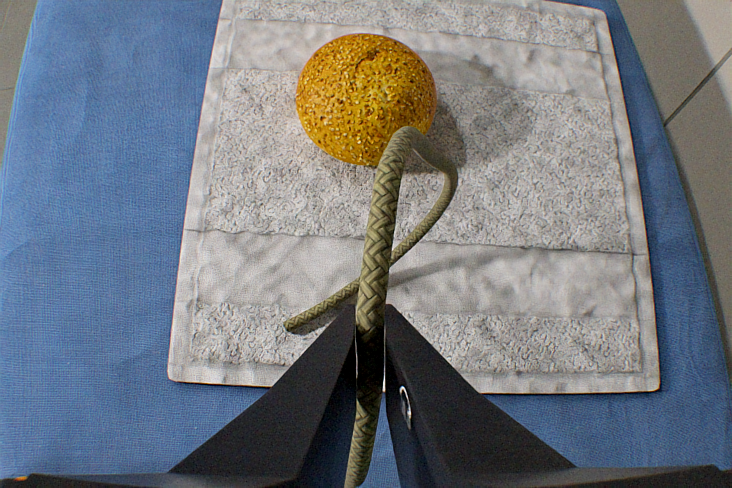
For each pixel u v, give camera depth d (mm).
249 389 276
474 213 310
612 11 376
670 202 330
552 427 282
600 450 280
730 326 450
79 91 318
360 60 291
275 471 72
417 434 88
